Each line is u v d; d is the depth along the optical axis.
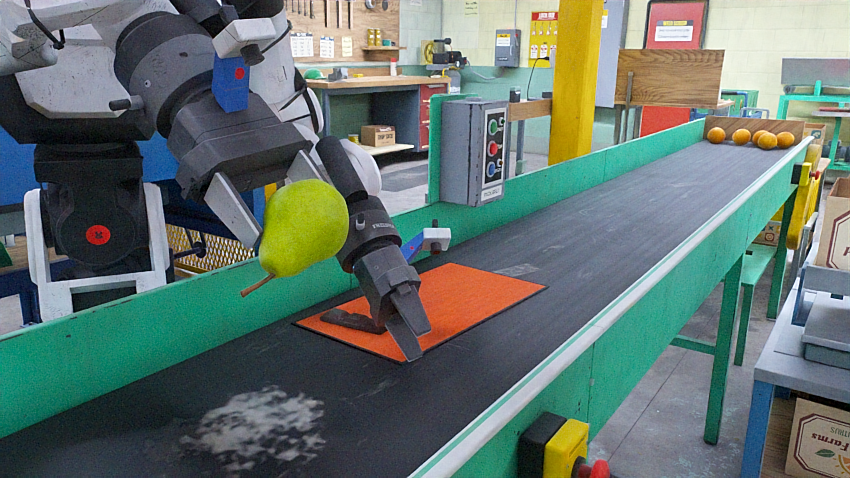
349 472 0.661
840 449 1.599
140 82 0.566
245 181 0.582
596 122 7.730
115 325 0.813
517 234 1.528
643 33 7.249
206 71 0.562
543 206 1.825
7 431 0.730
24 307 2.972
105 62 0.853
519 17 7.983
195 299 0.905
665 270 1.181
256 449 0.696
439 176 1.374
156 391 0.809
